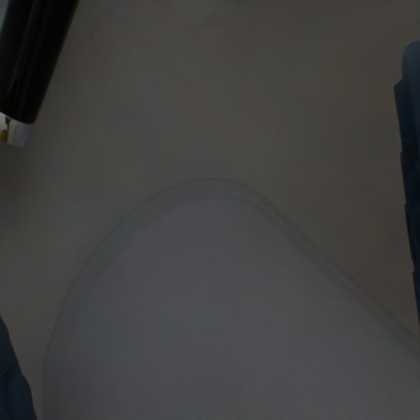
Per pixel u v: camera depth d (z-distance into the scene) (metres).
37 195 0.191
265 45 0.207
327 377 0.256
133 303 0.213
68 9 0.167
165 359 0.224
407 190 0.050
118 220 0.203
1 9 0.173
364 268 0.248
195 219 0.214
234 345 0.234
